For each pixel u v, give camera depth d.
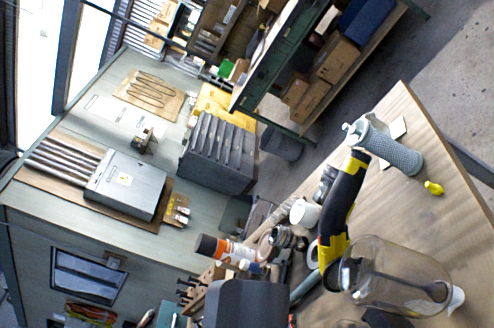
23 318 4.925
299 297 0.650
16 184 2.702
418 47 1.956
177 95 4.896
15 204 2.582
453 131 1.451
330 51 2.306
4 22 4.971
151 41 4.695
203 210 3.701
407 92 0.615
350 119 2.433
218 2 2.643
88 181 2.930
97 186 2.962
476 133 1.321
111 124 3.835
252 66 2.365
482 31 1.488
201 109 4.378
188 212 3.485
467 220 0.389
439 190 0.441
